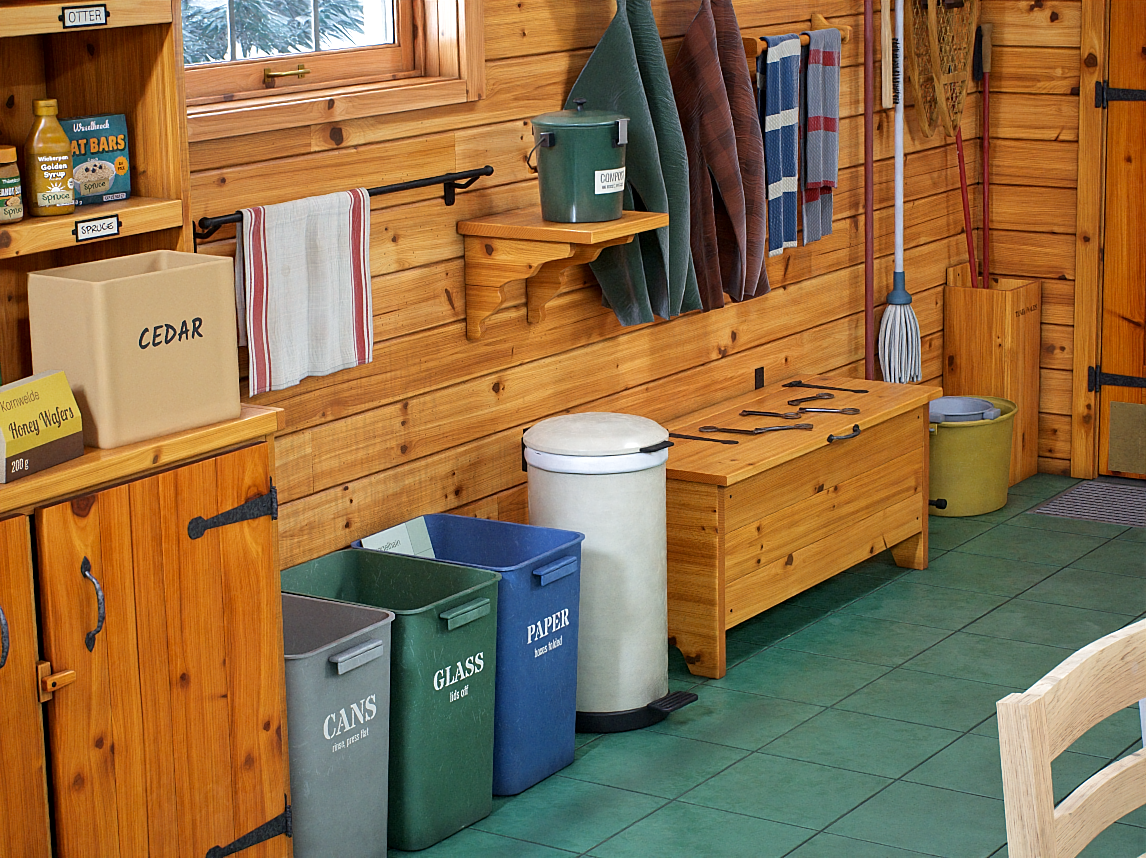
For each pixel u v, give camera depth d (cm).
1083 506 693.3
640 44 548.9
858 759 501.6
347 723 435.8
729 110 571.3
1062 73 706.8
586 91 544.1
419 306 509.9
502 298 518.1
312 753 428.4
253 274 453.9
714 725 523.2
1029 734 239.9
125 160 404.6
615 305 552.5
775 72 599.5
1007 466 693.0
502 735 481.6
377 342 500.4
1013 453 716.5
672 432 582.8
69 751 370.8
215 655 395.9
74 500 366.3
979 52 714.7
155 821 388.1
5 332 413.7
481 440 533.2
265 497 401.8
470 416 528.6
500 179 528.9
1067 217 714.2
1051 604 603.4
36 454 362.4
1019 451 719.9
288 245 460.7
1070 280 718.3
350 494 497.3
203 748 395.8
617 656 516.7
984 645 572.9
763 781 490.7
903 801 478.8
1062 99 708.3
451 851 458.8
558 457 509.2
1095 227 708.0
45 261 419.6
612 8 557.8
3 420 355.6
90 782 375.2
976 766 496.4
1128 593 611.1
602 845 460.2
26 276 416.4
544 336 548.6
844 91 652.9
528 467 519.3
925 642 575.9
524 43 531.0
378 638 440.4
